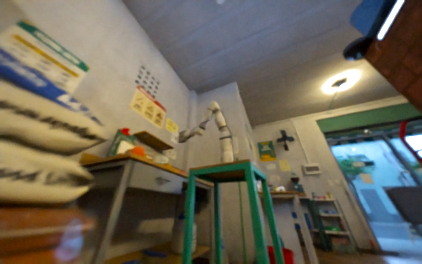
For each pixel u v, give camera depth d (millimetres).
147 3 1810
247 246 1516
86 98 1163
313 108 3551
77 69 1146
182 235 1222
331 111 3535
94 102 1214
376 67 1134
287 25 1977
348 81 2792
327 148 3232
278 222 1892
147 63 1986
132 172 764
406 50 897
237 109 2492
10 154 416
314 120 3650
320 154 3238
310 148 3388
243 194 1782
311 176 3119
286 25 1978
